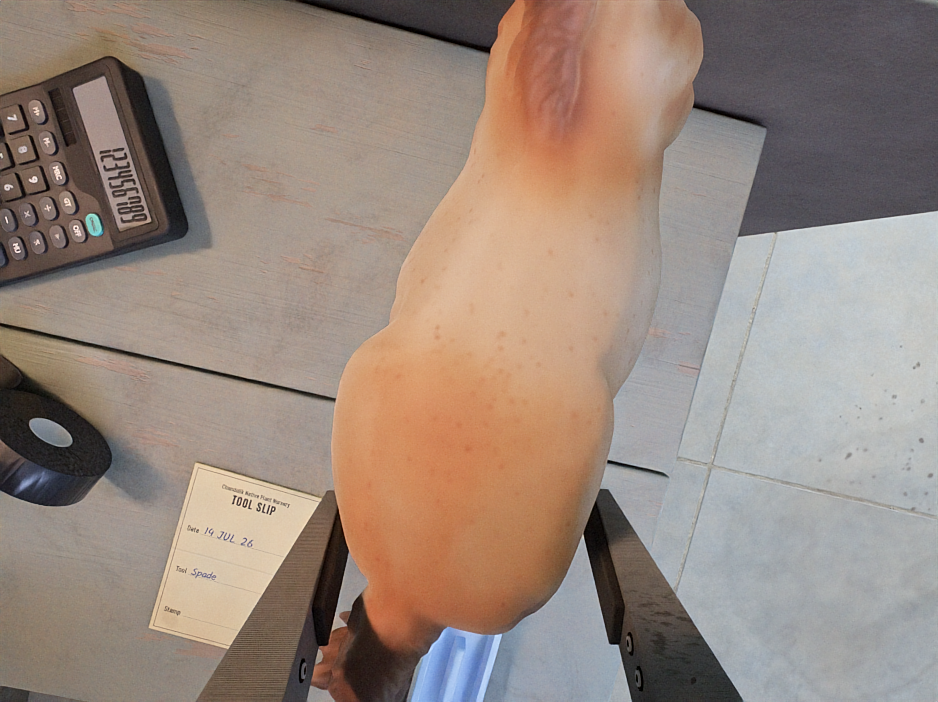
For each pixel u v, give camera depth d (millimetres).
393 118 466
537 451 106
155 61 454
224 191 466
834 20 322
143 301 471
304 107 462
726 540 1317
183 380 478
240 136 462
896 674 1366
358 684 126
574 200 114
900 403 1303
